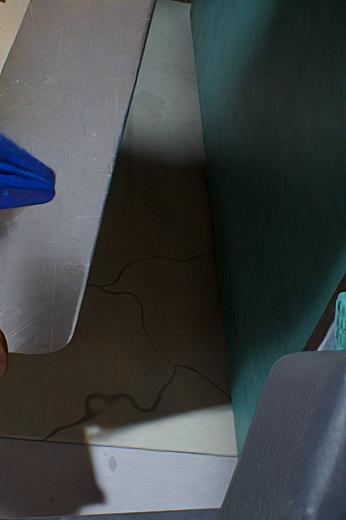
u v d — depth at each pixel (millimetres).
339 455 76
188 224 1146
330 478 76
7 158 661
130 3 578
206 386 1000
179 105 1285
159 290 1069
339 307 245
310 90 845
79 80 617
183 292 1075
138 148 1212
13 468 891
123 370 989
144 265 1088
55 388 957
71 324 793
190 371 1007
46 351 818
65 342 810
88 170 673
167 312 1052
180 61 1348
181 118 1269
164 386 988
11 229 711
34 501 874
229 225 1046
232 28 1134
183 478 924
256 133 989
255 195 967
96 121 642
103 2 577
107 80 618
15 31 582
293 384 88
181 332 1038
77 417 941
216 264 1114
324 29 829
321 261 772
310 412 80
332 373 79
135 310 1043
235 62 1103
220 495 921
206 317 1059
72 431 930
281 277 861
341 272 729
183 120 1267
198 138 1250
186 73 1333
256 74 1014
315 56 843
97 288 1051
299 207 837
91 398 959
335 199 758
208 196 1184
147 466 924
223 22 1180
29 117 637
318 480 76
